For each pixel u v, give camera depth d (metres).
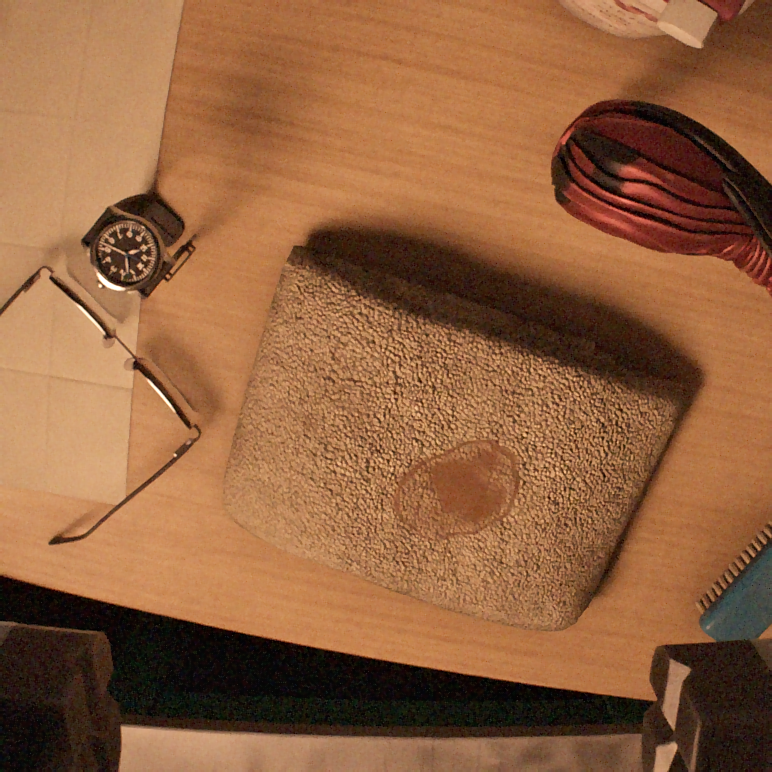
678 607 0.654
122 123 0.530
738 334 0.611
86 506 0.584
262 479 0.550
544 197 0.575
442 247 0.574
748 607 0.623
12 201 0.531
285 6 0.527
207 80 0.532
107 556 0.594
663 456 0.625
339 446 0.540
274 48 0.533
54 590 1.527
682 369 0.612
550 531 0.580
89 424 0.570
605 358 0.596
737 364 0.616
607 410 0.570
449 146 0.560
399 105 0.550
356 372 0.534
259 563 0.608
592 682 0.661
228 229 0.555
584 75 0.560
